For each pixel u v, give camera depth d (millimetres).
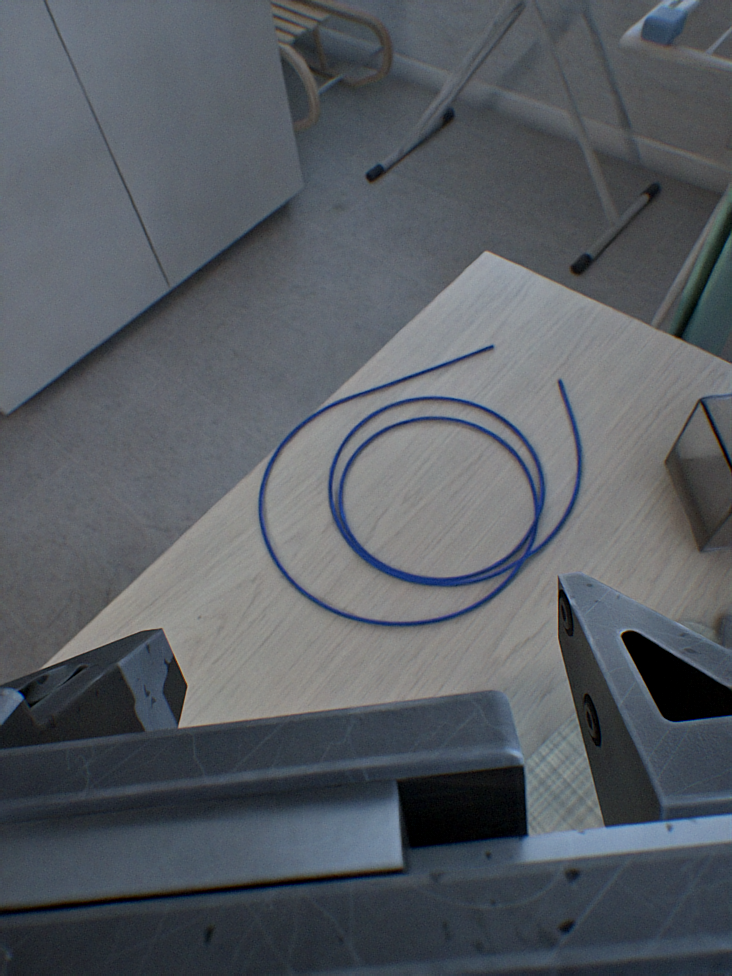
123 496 1441
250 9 1438
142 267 1583
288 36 1950
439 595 461
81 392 1613
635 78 1720
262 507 511
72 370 1655
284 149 1724
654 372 543
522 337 577
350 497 510
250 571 485
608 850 59
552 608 448
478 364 566
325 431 545
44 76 1199
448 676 431
